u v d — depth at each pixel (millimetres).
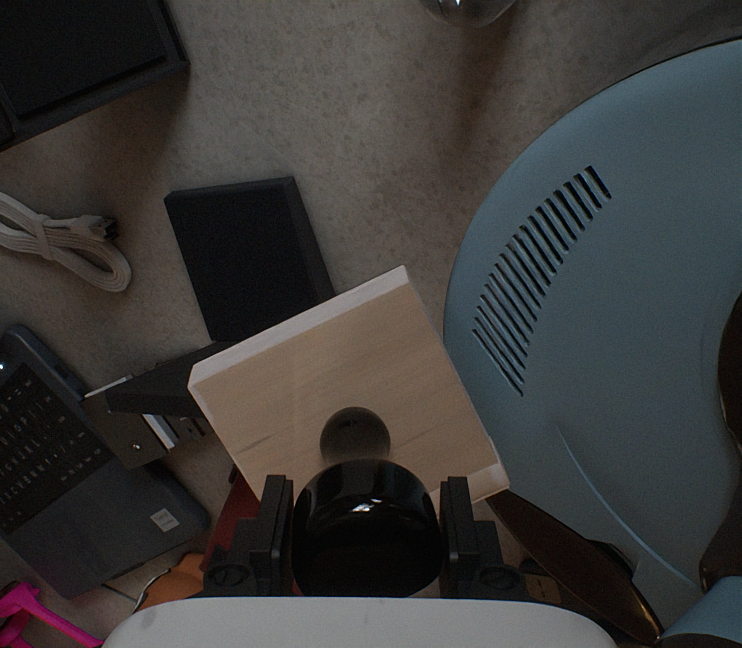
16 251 682
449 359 301
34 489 860
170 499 749
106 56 477
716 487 286
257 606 183
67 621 1007
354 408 291
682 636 228
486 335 310
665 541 314
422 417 299
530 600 217
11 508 910
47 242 641
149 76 489
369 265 520
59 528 884
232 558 233
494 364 314
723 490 285
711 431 275
